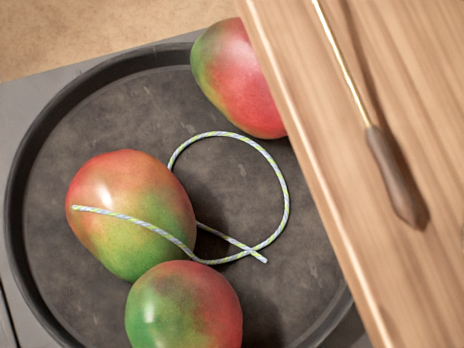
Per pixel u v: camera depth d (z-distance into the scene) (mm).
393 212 552
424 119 571
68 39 1926
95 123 1095
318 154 561
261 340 1022
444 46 587
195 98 1110
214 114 1104
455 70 582
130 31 1939
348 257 547
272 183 1080
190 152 1088
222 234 1054
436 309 535
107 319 1023
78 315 1023
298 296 1039
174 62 1120
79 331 1018
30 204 1061
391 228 549
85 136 1089
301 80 575
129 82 1113
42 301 1024
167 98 1109
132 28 1941
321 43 583
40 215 1057
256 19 587
